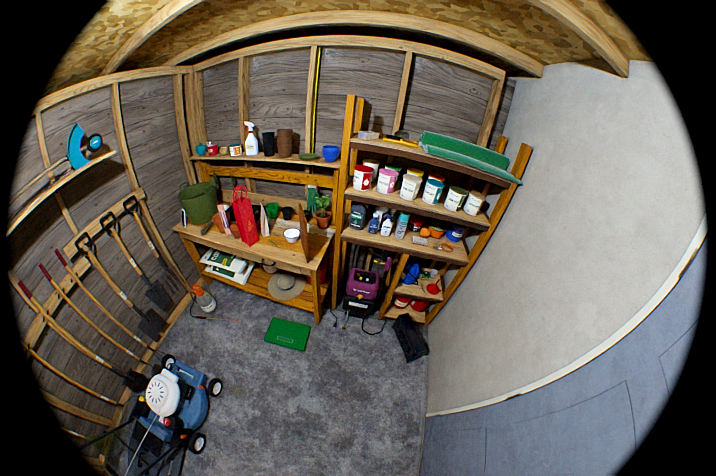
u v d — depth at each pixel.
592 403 0.165
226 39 0.637
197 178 1.590
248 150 1.272
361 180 1.093
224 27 0.530
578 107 0.351
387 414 1.179
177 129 1.127
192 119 1.185
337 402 1.234
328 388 1.319
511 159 0.936
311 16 0.574
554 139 0.549
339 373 1.435
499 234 1.025
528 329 0.610
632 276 0.187
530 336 0.583
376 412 1.190
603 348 0.224
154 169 1.042
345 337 1.714
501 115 0.949
